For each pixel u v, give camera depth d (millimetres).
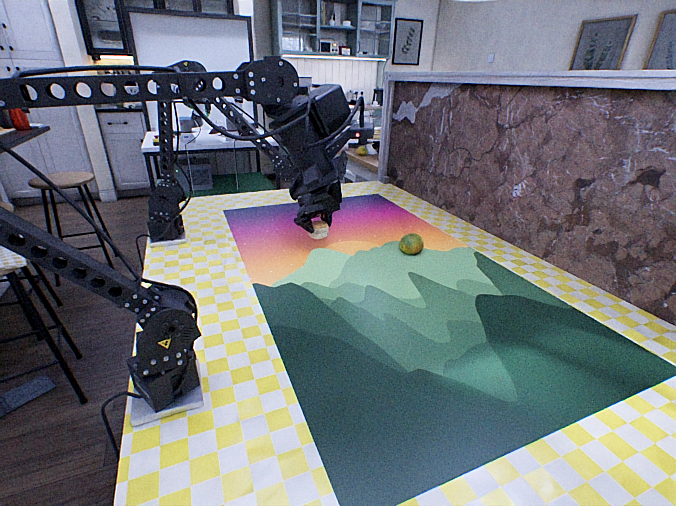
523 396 675
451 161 1531
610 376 725
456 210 1547
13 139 1883
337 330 839
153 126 3637
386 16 4605
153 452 563
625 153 927
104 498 1166
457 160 1497
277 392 674
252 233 1342
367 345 794
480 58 4469
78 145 3570
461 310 922
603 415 642
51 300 2162
